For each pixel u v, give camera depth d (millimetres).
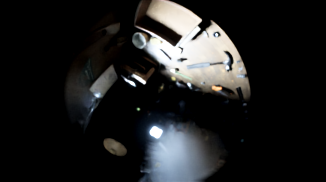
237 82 236
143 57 507
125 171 469
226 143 930
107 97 3720
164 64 502
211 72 341
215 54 235
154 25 245
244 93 223
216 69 300
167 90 2500
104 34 148
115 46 286
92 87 283
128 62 508
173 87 678
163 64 507
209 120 2403
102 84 381
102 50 240
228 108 430
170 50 356
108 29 140
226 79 294
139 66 524
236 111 401
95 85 306
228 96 374
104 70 364
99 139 870
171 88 674
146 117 2030
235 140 677
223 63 227
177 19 176
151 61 518
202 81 446
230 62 189
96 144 592
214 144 1437
